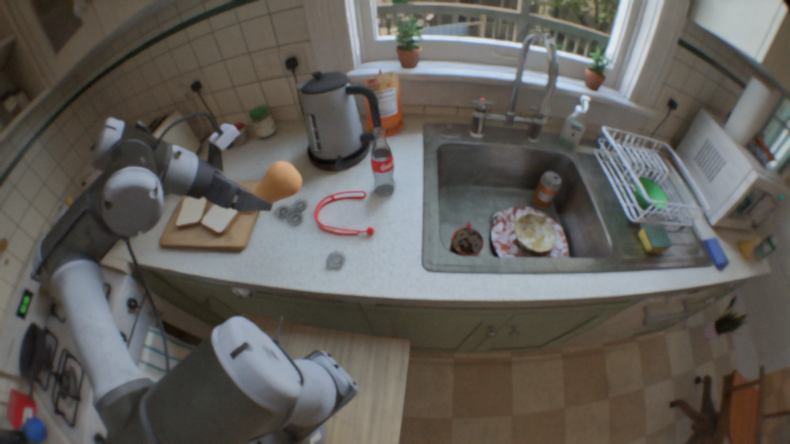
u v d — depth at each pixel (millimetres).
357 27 646
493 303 478
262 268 541
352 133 650
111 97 715
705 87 434
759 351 526
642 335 1007
